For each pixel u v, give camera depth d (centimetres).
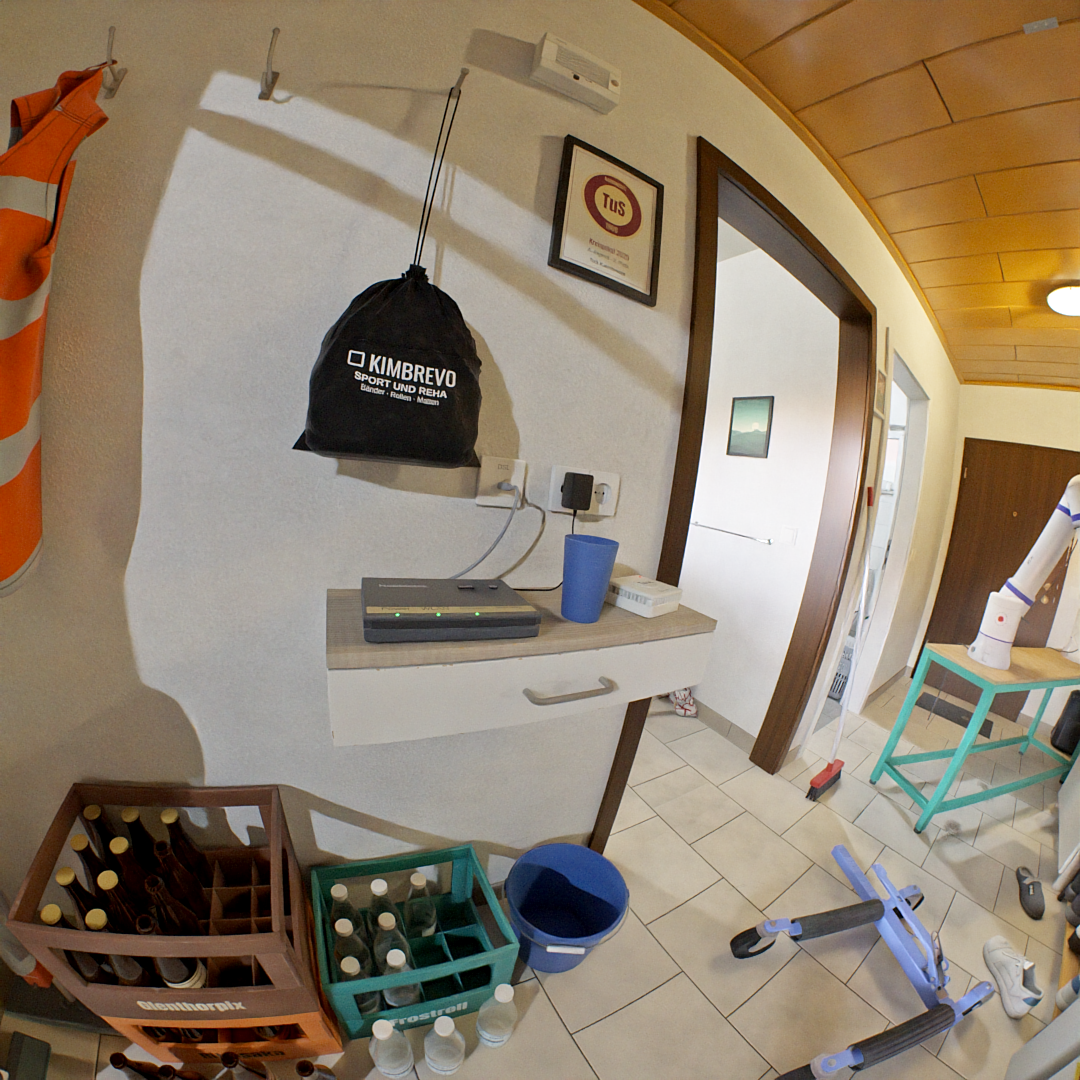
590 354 68.5
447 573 66.2
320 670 60.0
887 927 63.1
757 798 136.9
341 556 58.1
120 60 19.6
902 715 130.9
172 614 47.9
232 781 56.0
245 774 57.0
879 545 287.2
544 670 51.4
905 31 29.4
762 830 119.2
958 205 75.6
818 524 142.9
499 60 46.0
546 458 69.3
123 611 44.2
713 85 65.0
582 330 66.7
